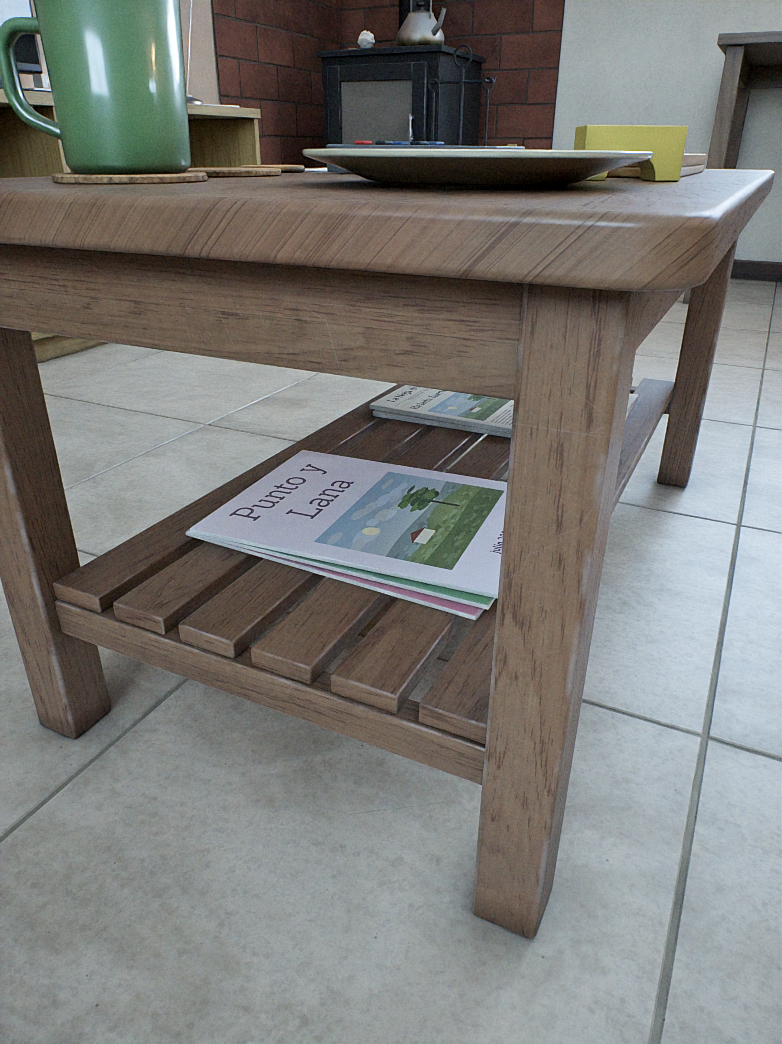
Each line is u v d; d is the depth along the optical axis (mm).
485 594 537
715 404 1469
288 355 383
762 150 2741
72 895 495
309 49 3060
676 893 500
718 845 533
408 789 579
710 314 989
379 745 471
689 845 535
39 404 523
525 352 313
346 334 363
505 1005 432
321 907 488
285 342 381
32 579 552
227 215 313
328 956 458
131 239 341
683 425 1063
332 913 484
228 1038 415
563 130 3010
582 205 277
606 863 519
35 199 358
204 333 402
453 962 455
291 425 1343
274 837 538
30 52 1731
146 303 412
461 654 488
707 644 751
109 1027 420
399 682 462
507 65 2998
